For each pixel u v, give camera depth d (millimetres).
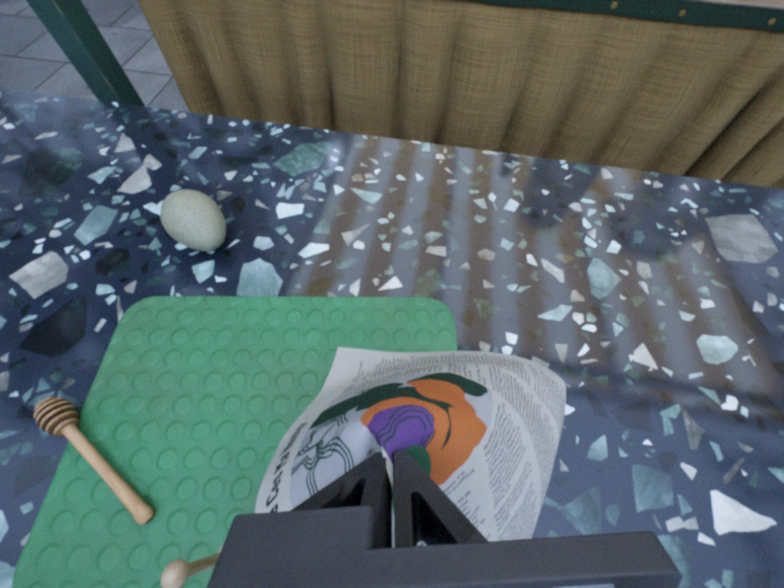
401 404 148
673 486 299
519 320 374
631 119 674
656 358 356
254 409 319
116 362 339
